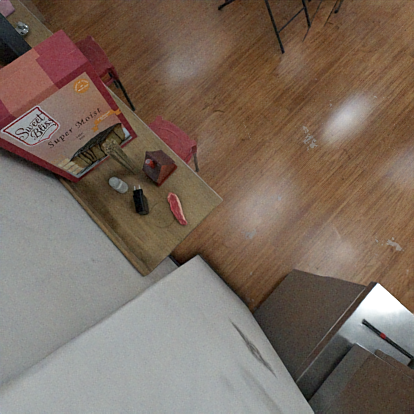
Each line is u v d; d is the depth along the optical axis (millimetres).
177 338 242
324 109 1824
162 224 904
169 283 387
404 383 523
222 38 1989
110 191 937
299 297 1113
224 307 670
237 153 1770
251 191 1706
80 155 836
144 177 945
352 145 1756
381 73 1874
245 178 1728
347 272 1571
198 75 1921
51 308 359
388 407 512
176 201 911
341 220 1644
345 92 1849
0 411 79
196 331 308
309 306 981
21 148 650
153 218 909
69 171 863
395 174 1700
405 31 1949
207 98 1875
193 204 916
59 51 589
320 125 1797
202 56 1958
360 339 730
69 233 614
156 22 2044
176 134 1308
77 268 511
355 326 738
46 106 603
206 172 1747
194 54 1964
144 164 865
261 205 1683
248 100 1860
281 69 1910
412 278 1552
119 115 810
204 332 333
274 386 419
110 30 2041
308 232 1634
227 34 1996
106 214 918
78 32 2047
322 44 1947
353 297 802
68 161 818
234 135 1802
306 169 1728
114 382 129
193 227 898
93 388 116
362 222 1637
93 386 117
